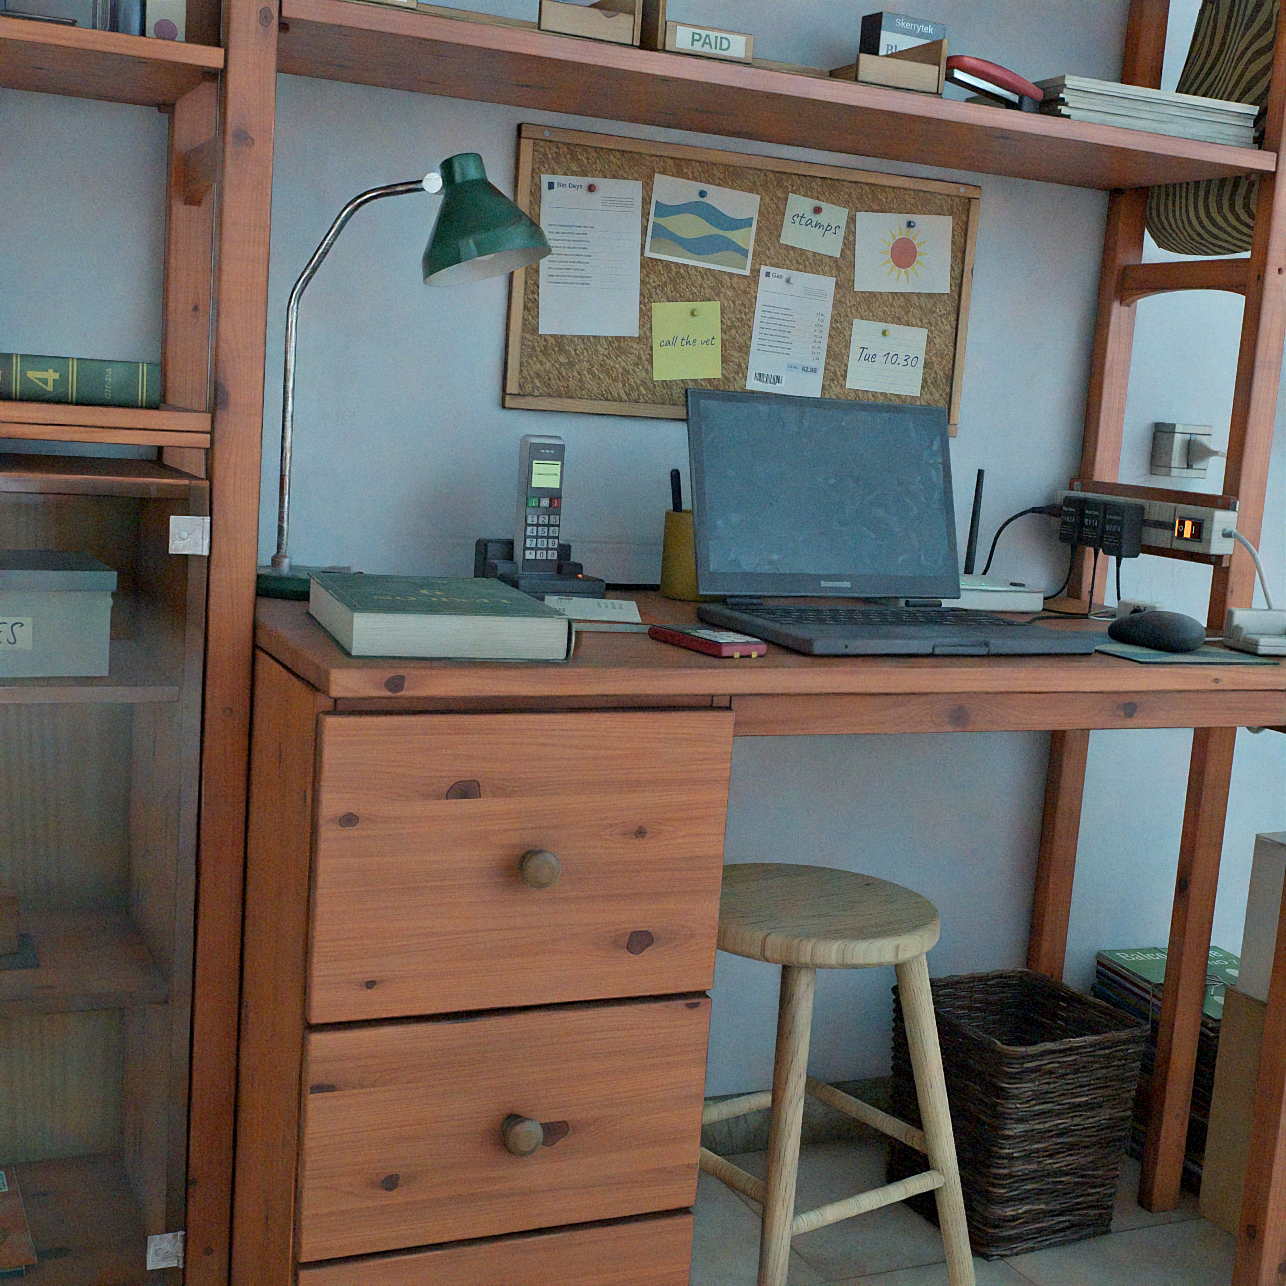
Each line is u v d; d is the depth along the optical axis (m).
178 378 1.797
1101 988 2.448
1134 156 1.965
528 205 1.955
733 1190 2.179
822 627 1.684
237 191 1.531
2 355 1.505
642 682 1.482
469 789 1.456
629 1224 1.591
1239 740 2.542
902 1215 2.141
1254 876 2.116
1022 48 2.203
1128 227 2.257
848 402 1.910
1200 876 2.130
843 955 1.739
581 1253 1.574
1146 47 2.223
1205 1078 2.220
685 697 1.548
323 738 1.398
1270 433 2.062
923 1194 2.127
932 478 1.949
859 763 2.275
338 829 1.414
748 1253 2.018
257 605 1.691
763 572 1.835
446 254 1.671
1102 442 2.295
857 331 2.160
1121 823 2.475
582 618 1.673
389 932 1.447
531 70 1.700
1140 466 2.387
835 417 1.900
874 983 2.343
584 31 1.656
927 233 2.178
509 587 1.643
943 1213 1.896
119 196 1.789
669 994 1.591
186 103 1.756
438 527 1.987
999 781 2.374
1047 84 1.950
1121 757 2.456
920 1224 2.121
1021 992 2.273
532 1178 1.540
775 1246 1.730
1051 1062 2.018
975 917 2.395
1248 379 2.045
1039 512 2.248
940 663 1.629
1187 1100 2.182
